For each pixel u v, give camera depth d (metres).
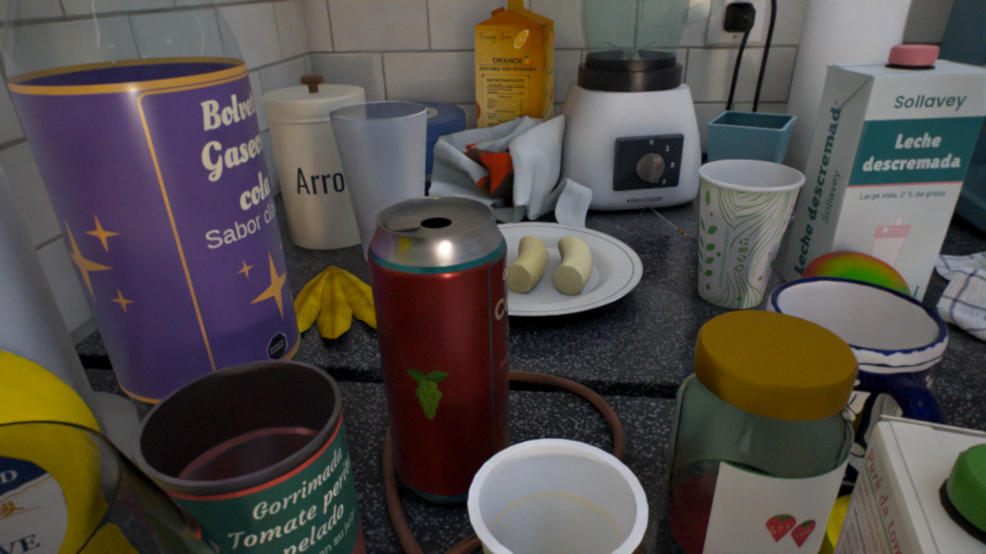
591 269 0.535
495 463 0.250
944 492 0.171
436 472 0.312
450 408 0.292
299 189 0.623
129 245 0.256
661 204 0.723
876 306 0.350
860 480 0.208
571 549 0.277
